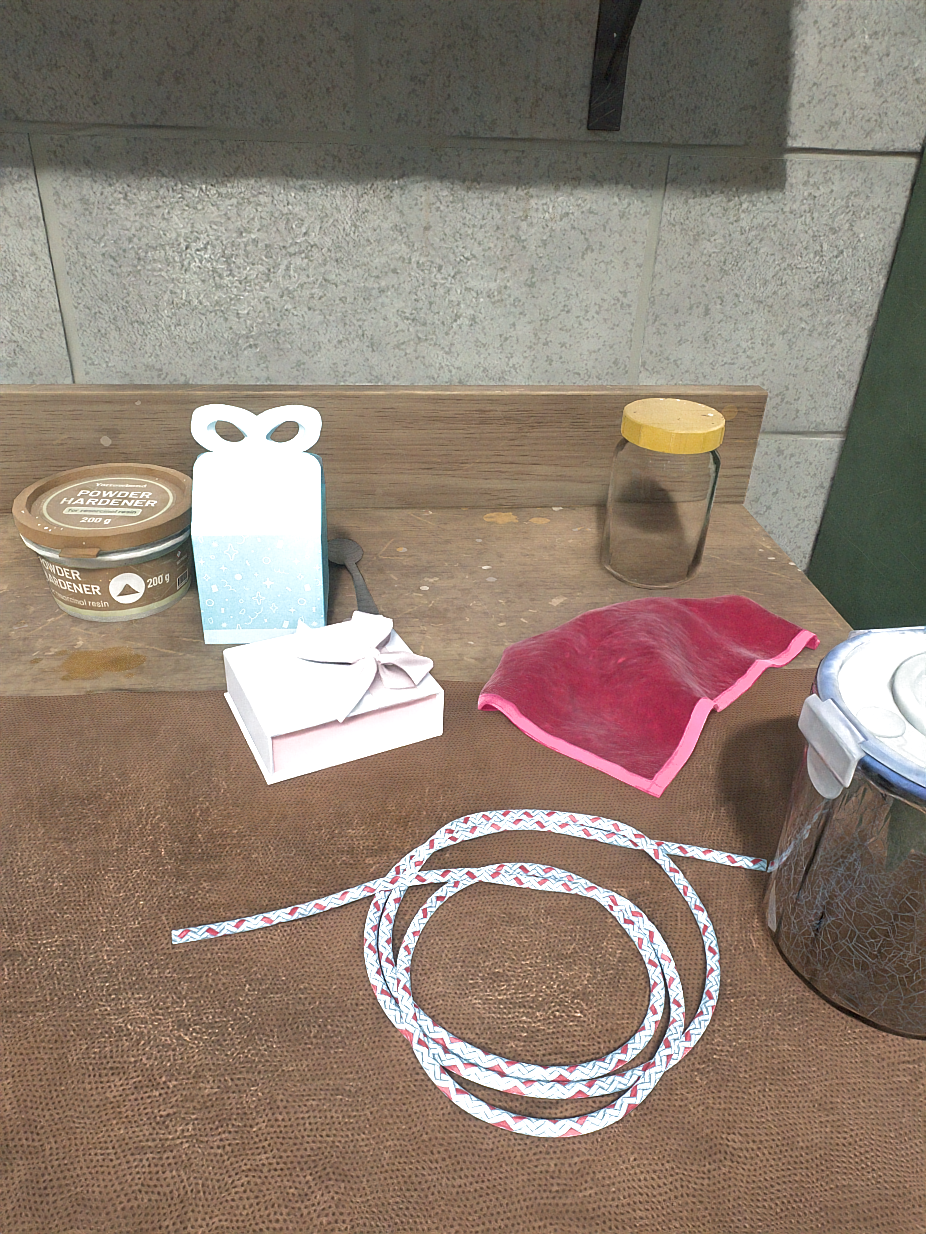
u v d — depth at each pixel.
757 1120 0.341
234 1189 0.313
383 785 0.484
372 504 0.768
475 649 0.601
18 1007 0.369
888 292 0.761
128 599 0.603
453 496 0.773
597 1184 0.319
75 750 0.498
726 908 0.424
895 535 0.761
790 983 0.391
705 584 0.687
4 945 0.391
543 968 0.392
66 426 0.703
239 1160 0.321
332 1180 0.316
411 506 0.773
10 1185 0.313
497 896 0.424
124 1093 0.341
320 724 0.483
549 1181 0.319
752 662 0.586
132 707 0.530
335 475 0.750
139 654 0.581
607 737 0.523
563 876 0.430
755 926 0.416
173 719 0.523
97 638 0.594
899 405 0.751
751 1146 0.333
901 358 0.746
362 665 0.506
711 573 0.702
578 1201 0.314
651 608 0.618
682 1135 0.334
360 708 0.486
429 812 0.469
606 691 0.554
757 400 0.760
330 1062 0.353
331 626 0.552
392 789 0.482
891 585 0.769
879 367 0.777
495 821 0.457
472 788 0.485
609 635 0.587
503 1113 0.333
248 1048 0.356
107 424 0.706
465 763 0.502
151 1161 0.321
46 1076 0.345
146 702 0.535
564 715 0.536
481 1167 0.322
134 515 0.598
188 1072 0.348
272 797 0.473
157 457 0.724
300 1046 0.358
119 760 0.492
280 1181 0.315
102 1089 0.342
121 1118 0.333
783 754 0.522
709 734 0.535
